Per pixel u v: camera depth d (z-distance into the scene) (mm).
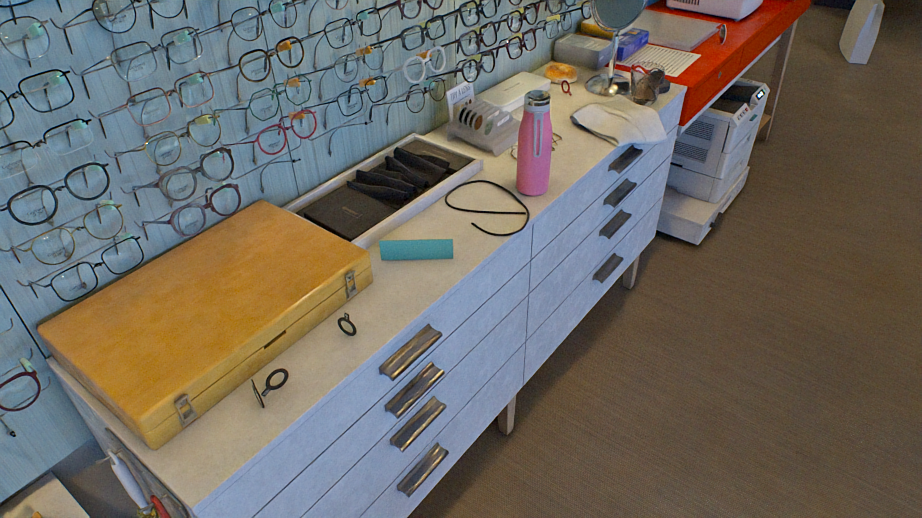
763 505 1577
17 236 908
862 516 1546
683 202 2456
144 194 1043
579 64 1897
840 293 2191
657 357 1980
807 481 1626
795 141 3064
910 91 3486
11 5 662
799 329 2059
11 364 970
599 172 1485
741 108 2272
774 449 1705
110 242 978
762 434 1744
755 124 2474
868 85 3563
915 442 1708
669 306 2164
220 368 904
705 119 2279
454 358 1237
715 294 2205
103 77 922
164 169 1055
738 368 1935
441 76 1558
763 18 2224
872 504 1570
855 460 1670
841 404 1816
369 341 1018
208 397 905
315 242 1117
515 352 1488
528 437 1759
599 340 2046
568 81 1799
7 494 1044
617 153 1534
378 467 1154
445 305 1127
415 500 1343
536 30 1791
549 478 1656
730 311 2135
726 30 2134
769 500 1588
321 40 1218
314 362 985
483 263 1180
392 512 1273
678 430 1762
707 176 2387
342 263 1067
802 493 1600
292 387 946
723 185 2406
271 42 1130
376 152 1470
